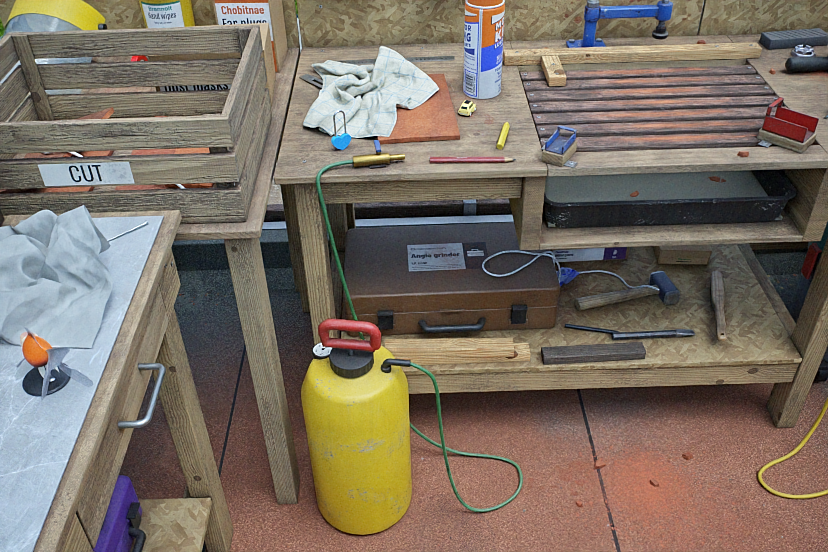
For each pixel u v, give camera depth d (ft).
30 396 3.341
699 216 5.495
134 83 5.431
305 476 6.444
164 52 5.301
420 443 6.685
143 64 5.349
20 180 4.420
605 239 5.442
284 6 6.398
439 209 8.404
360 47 6.571
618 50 6.203
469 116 5.581
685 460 6.482
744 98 5.700
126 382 3.663
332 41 6.584
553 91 5.851
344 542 5.965
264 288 5.094
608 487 6.292
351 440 5.305
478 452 6.599
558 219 5.490
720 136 5.280
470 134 5.379
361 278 6.440
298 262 7.622
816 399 6.967
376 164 5.062
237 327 7.877
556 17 6.497
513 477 6.396
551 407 6.968
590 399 7.019
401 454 5.656
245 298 4.949
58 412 3.267
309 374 5.378
